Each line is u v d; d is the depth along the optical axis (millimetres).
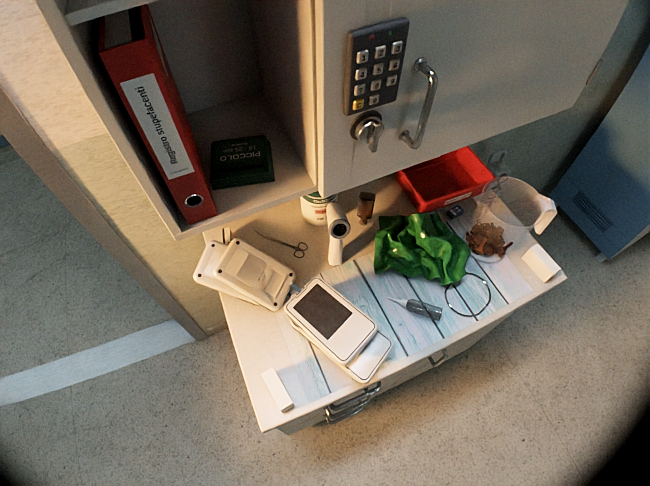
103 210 888
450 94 543
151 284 1203
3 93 581
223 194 622
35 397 1568
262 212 1082
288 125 660
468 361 1594
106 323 1799
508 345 1620
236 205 606
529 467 1296
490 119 640
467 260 946
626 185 1525
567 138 1678
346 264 960
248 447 1435
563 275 898
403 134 567
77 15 305
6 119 617
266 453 1418
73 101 656
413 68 473
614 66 1350
